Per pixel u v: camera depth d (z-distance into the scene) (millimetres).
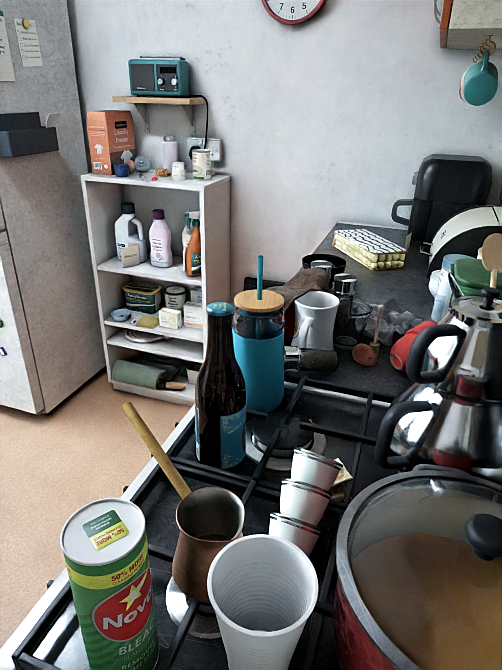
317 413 832
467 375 554
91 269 2334
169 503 646
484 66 1184
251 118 1905
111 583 374
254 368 766
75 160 2096
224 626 394
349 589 376
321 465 568
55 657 470
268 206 2037
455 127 1686
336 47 1703
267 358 761
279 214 2035
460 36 1221
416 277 1405
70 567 372
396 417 560
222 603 446
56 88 1921
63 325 2210
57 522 1714
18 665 442
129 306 2348
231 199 2079
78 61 2044
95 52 2003
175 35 1868
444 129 1699
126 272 2095
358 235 1590
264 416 756
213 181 1899
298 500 556
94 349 2471
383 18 1621
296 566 444
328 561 535
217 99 1918
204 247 1909
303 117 1839
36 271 1991
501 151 1670
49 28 1836
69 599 521
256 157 1965
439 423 591
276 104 1852
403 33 1620
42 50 1822
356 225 1928
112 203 2165
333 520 626
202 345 2280
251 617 484
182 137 2034
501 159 1680
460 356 557
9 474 1918
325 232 2002
